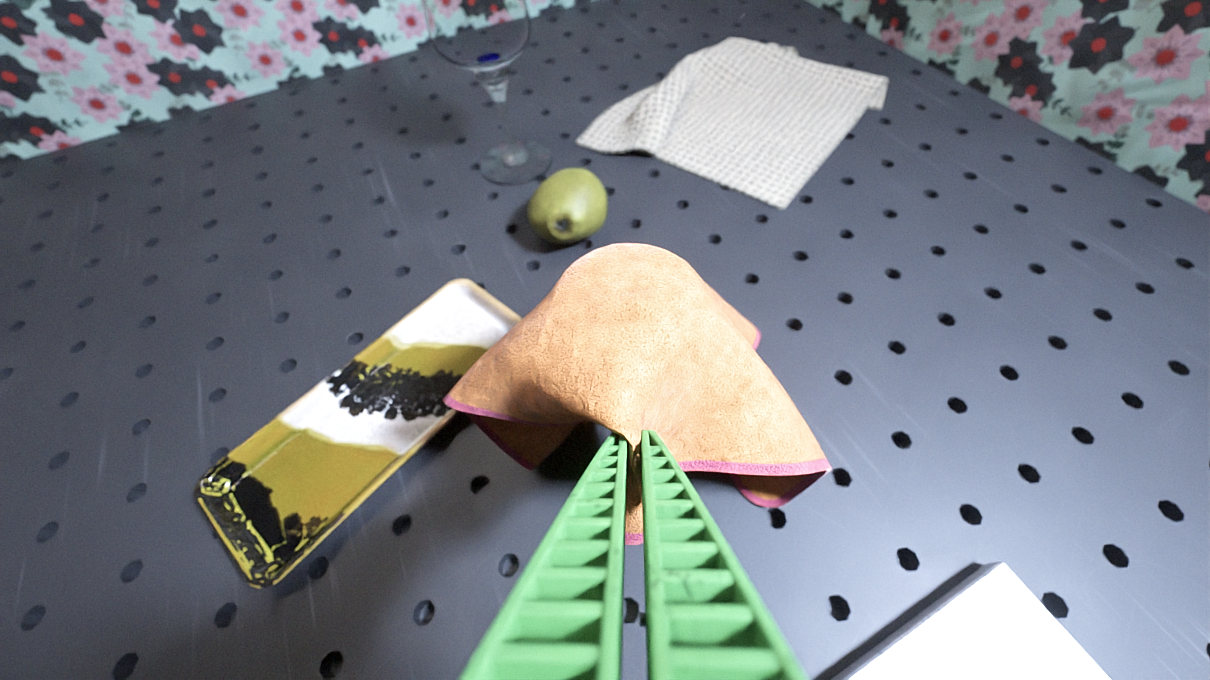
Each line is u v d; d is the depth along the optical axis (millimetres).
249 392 344
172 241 439
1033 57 460
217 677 247
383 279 400
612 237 415
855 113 498
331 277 404
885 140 474
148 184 490
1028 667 222
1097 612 245
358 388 334
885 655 227
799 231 409
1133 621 243
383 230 434
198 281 408
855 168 452
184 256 427
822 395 321
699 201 436
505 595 262
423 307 359
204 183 486
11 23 453
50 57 481
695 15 647
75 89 506
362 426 318
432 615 269
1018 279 369
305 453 309
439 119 533
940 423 306
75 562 283
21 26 457
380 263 410
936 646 228
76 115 522
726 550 86
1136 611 245
